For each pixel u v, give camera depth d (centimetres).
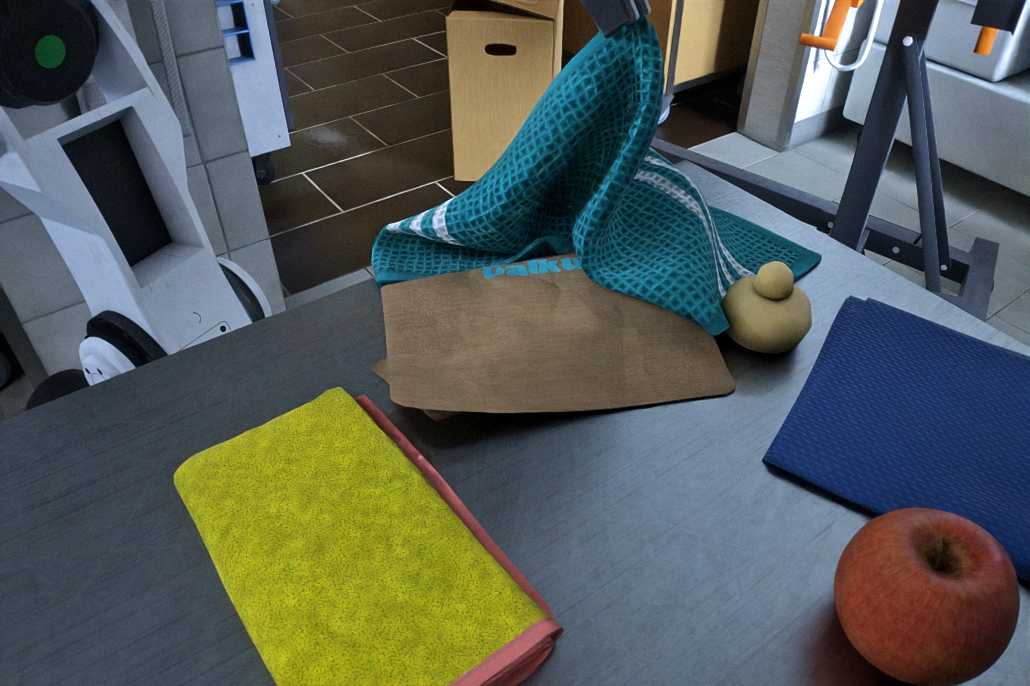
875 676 28.6
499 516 34.4
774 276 40.8
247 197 150.5
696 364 41.2
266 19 204.5
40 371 143.4
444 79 302.4
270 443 35.4
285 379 41.2
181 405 39.6
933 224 164.7
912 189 237.7
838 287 47.8
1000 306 191.7
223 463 34.3
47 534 33.3
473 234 46.2
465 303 43.2
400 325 42.4
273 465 34.5
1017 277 201.6
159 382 40.9
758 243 51.1
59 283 137.1
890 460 36.2
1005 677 28.5
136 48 72.4
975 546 26.7
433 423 38.8
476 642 28.1
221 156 142.9
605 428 38.6
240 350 43.0
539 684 28.5
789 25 233.4
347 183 237.6
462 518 33.8
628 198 47.6
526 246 48.7
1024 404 39.1
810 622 30.4
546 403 38.7
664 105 265.3
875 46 234.9
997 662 29.0
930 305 46.5
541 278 45.1
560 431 38.4
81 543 33.0
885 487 35.0
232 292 83.0
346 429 36.1
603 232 43.6
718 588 31.6
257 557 30.9
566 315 42.9
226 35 195.7
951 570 26.7
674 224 45.5
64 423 38.5
